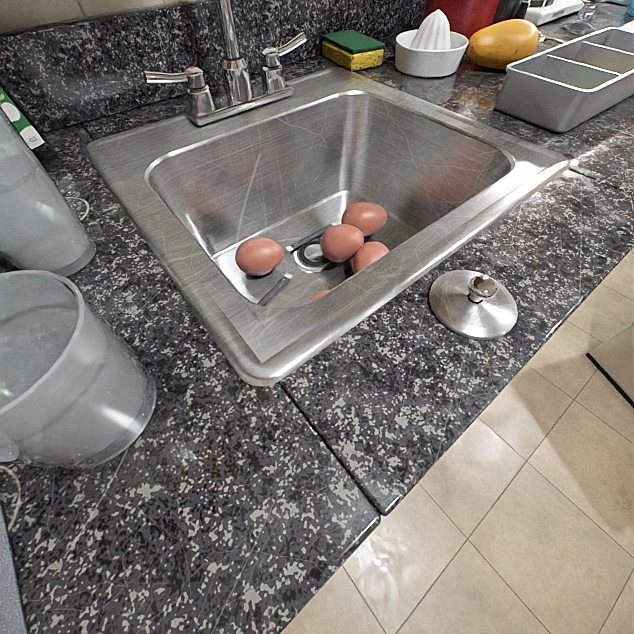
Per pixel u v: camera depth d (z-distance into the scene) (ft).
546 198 1.071
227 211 1.609
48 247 0.962
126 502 0.559
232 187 1.546
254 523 0.537
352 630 2.561
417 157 1.584
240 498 0.560
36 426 0.641
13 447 0.618
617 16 2.424
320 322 0.774
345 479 0.575
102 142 1.333
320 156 1.780
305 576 0.495
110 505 0.557
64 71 1.322
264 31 1.700
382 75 1.773
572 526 2.951
